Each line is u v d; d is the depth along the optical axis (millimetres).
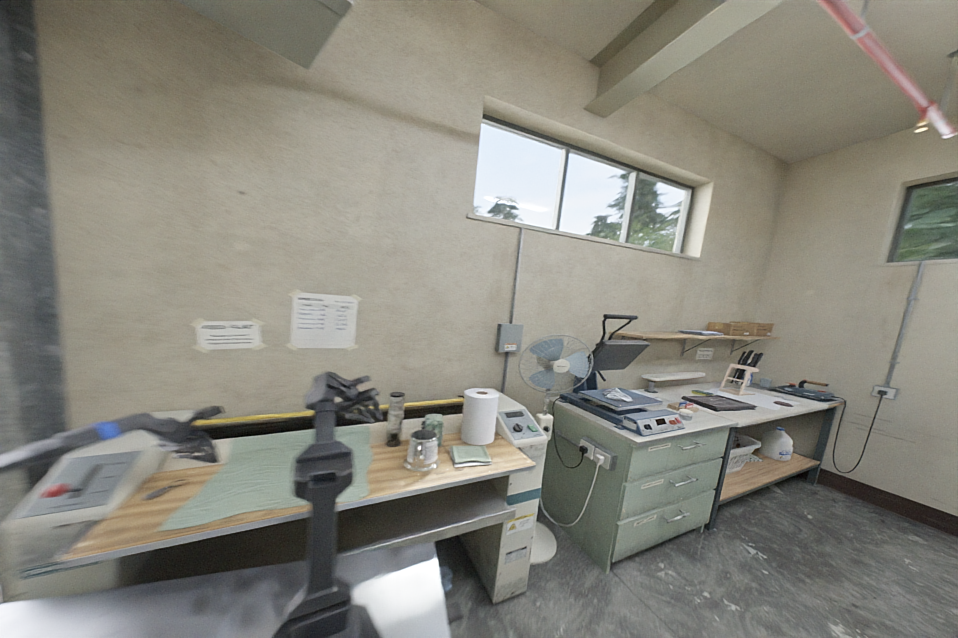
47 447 527
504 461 981
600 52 1525
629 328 2045
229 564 807
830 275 2276
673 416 1451
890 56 1129
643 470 1355
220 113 1042
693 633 1159
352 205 1251
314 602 506
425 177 1350
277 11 771
